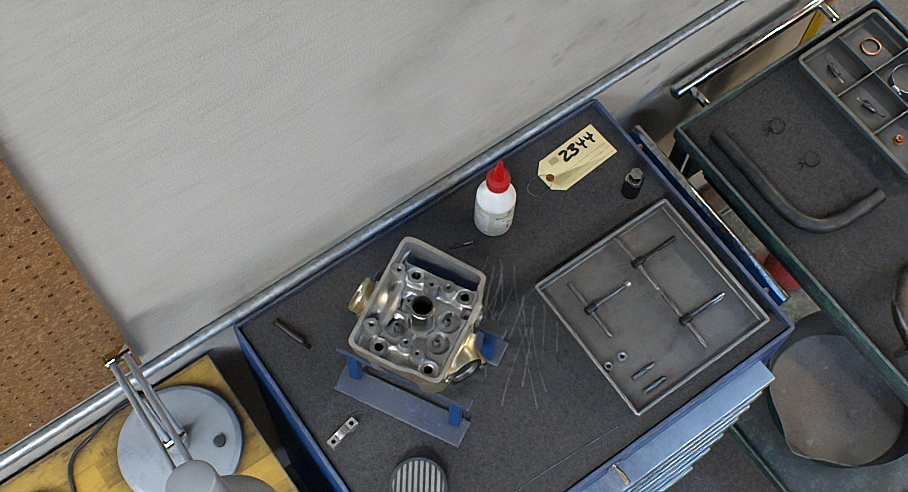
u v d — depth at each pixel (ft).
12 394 4.431
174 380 5.319
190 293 4.856
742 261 5.735
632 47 5.716
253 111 4.034
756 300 5.399
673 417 5.133
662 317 5.340
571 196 5.594
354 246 5.385
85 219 3.920
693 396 5.205
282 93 4.058
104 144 3.648
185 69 3.599
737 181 6.172
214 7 3.444
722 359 5.278
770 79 6.434
